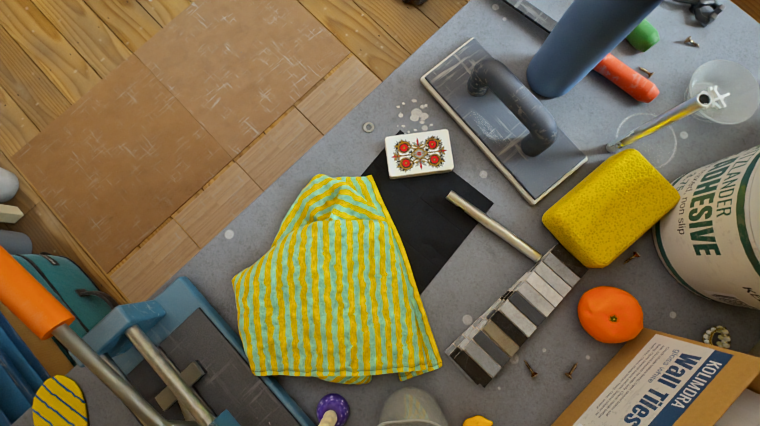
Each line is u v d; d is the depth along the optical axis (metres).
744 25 0.507
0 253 0.347
